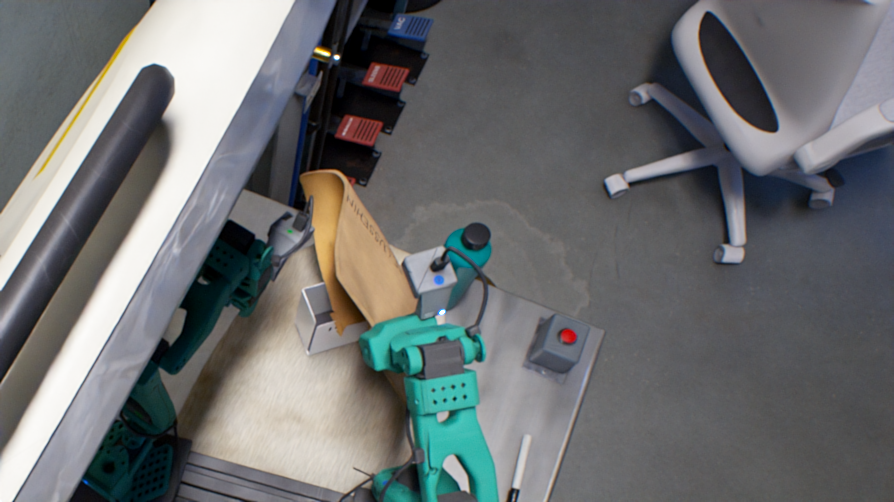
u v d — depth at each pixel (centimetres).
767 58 160.6
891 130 150.5
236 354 95.9
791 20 147.8
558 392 115.9
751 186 216.3
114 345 39.2
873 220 211.6
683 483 187.9
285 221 74.5
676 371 197.9
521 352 118.3
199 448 91.8
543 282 207.7
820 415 192.9
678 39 182.8
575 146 222.5
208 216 42.3
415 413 59.7
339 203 89.0
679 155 208.6
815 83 149.5
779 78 159.1
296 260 100.3
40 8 127.0
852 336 200.0
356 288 73.4
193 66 43.1
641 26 237.0
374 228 83.3
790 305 203.5
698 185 216.9
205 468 87.2
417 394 58.4
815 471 188.1
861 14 130.7
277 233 73.7
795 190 215.5
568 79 230.8
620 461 190.2
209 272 69.8
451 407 58.3
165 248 40.8
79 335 37.9
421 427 59.4
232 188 43.2
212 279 70.1
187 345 65.3
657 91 218.1
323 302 93.6
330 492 85.5
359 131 207.6
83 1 139.1
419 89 230.9
